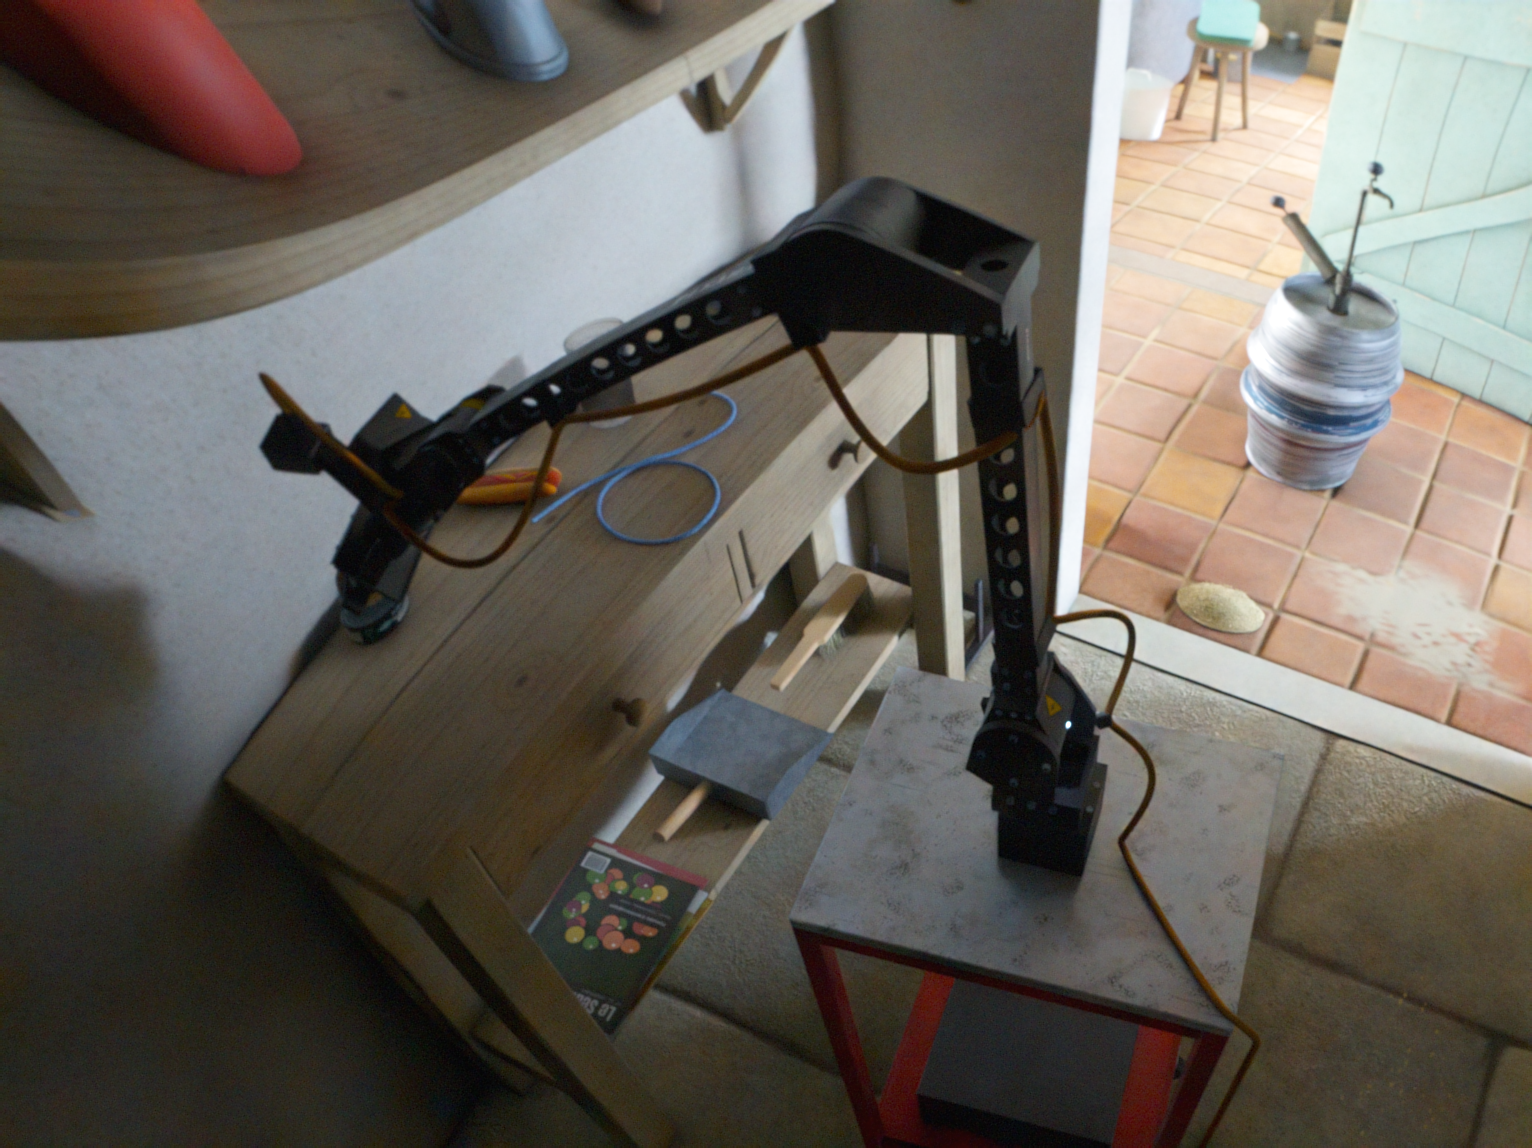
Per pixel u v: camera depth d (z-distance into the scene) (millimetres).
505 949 1110
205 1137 1101
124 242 643
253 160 704
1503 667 2296
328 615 1058
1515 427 2760
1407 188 2371
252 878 1083
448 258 972
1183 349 2831
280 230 683
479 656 1051
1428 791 2117
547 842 1131
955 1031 1464
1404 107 2190
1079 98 1324
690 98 1174
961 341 1804
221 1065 1102
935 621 1944
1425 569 2436
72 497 766
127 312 634
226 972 1075
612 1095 1450
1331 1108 1780
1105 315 2894
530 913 1691
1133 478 2538
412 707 1017
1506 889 2012
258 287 671
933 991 1605
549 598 1094
